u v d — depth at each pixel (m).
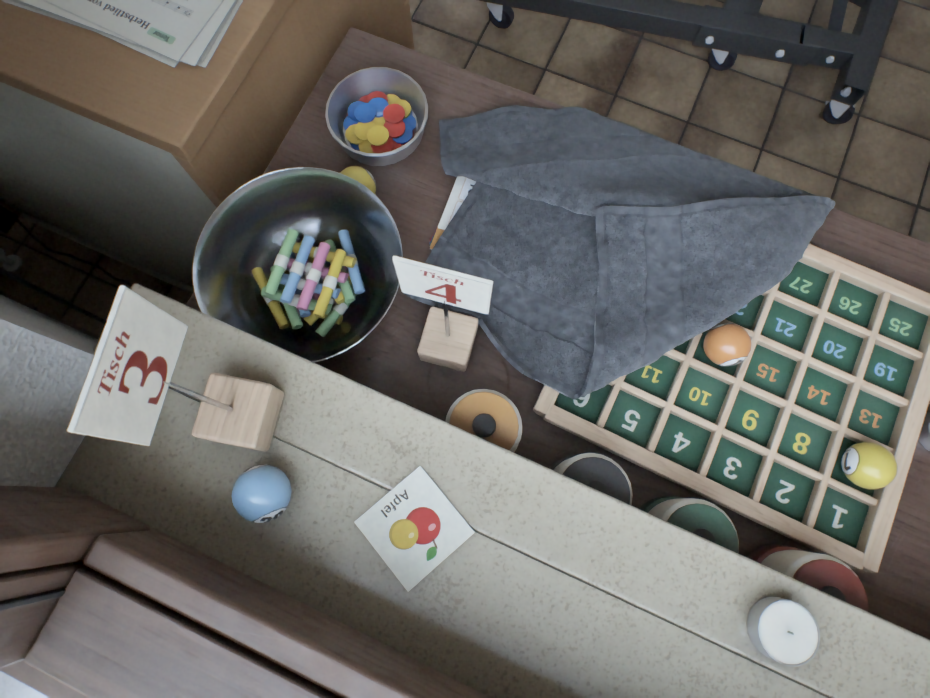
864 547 0.471
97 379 0.245
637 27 1.508
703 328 0.498
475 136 0.573
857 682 0.372
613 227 0.528
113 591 0.300
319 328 0.513
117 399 0.261
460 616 0.383
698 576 0.388
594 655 0.377
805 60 1.477
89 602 0.299
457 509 0.400
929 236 1.471
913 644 0.377
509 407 0.447
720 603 0.384
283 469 0.407
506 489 0.403
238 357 0.428
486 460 0.408
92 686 0.289
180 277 1.301
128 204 0.852
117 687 0.289
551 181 0.543
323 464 0.408
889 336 0.525
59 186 0.945
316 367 0.425
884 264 0.548
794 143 1.539
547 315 0.525
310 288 0.489
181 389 0.314
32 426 0.366
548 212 0.555
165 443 0.413
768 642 0.365
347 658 0.298
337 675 0.293
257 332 0.513
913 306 0.526
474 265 0.543
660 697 0.371
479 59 1.612
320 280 0.533
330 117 0.566
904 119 1.554
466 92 0.598
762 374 0.517
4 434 0.347
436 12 1.651
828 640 0.378
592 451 0.508
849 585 0.414
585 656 0.377
